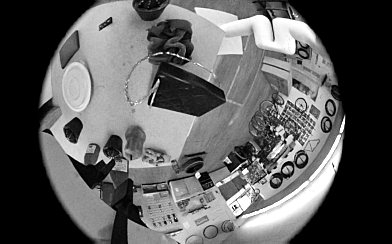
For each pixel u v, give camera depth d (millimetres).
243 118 2351
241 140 3384
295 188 957
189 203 2581
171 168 2365
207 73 292
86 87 114
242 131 2863
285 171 2020
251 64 1319
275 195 1924
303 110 1432
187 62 228
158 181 2676
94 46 74
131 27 105
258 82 1726
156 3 51
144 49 169
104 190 1341
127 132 271
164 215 1873
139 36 136
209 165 3479
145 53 178
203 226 1745
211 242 1060
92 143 229
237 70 1306
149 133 345
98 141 244
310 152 1030
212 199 2895
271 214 983
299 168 1274
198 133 1874
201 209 2333
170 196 2647
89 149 197
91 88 142
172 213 2031
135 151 231
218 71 1204
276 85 1657
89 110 169
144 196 2258
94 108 180
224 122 2035
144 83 231
